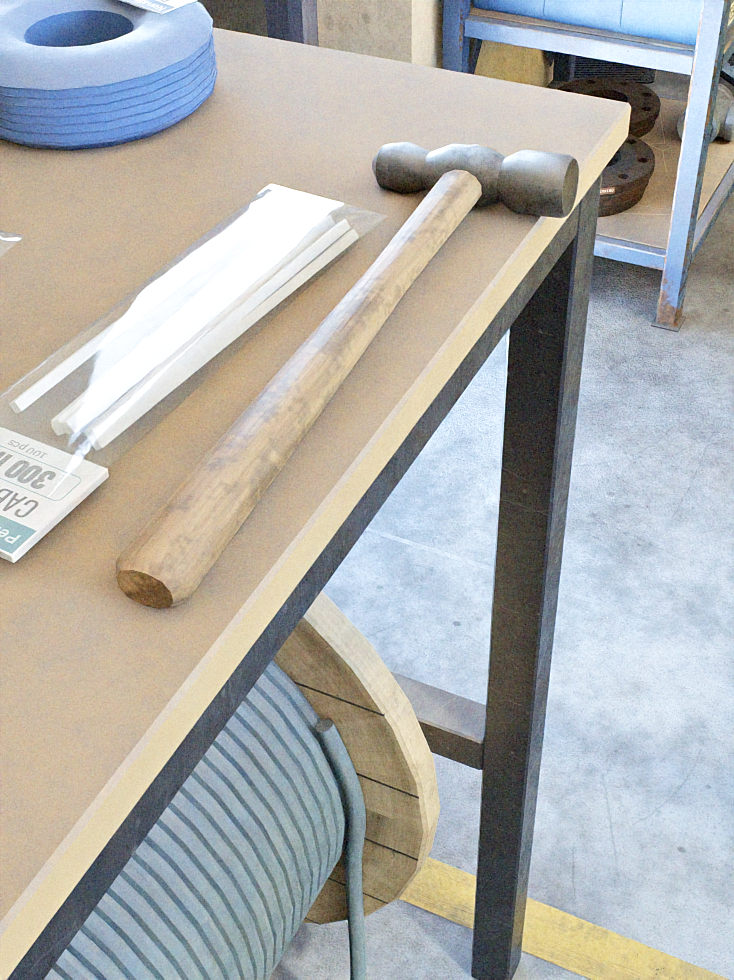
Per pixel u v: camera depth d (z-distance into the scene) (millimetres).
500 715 1077
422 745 987
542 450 885
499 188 657
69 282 632
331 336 555
